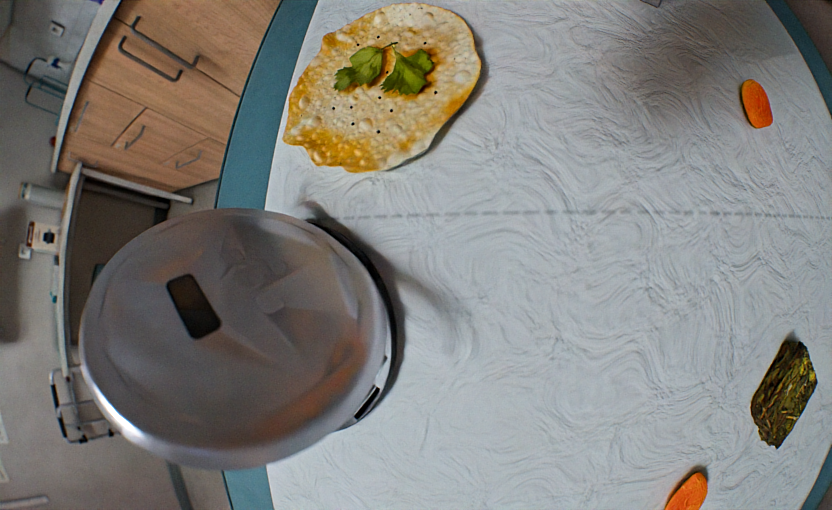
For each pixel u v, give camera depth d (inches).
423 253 5.32
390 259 5.53
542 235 4.60
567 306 4.27
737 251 3.02
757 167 2.85
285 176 6.92
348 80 6.36
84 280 37.11
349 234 5.94
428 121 5.45
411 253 5.40
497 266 4.81
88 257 38.51
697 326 3.23
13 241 19.74
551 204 4.61
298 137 6.40
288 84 7.67
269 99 7.89
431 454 4.60
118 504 25.91
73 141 22.14
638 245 3.93
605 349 3.89
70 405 23.71
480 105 5.35
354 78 6.32
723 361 2.82
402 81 5.94
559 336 4.23
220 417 2.14
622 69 4.31
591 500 3.25
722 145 3.29
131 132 24.62
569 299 4.27
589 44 4.63
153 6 9.52
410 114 5.71
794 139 2.18
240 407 2.33
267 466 5.91
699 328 3.20
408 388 5.00
